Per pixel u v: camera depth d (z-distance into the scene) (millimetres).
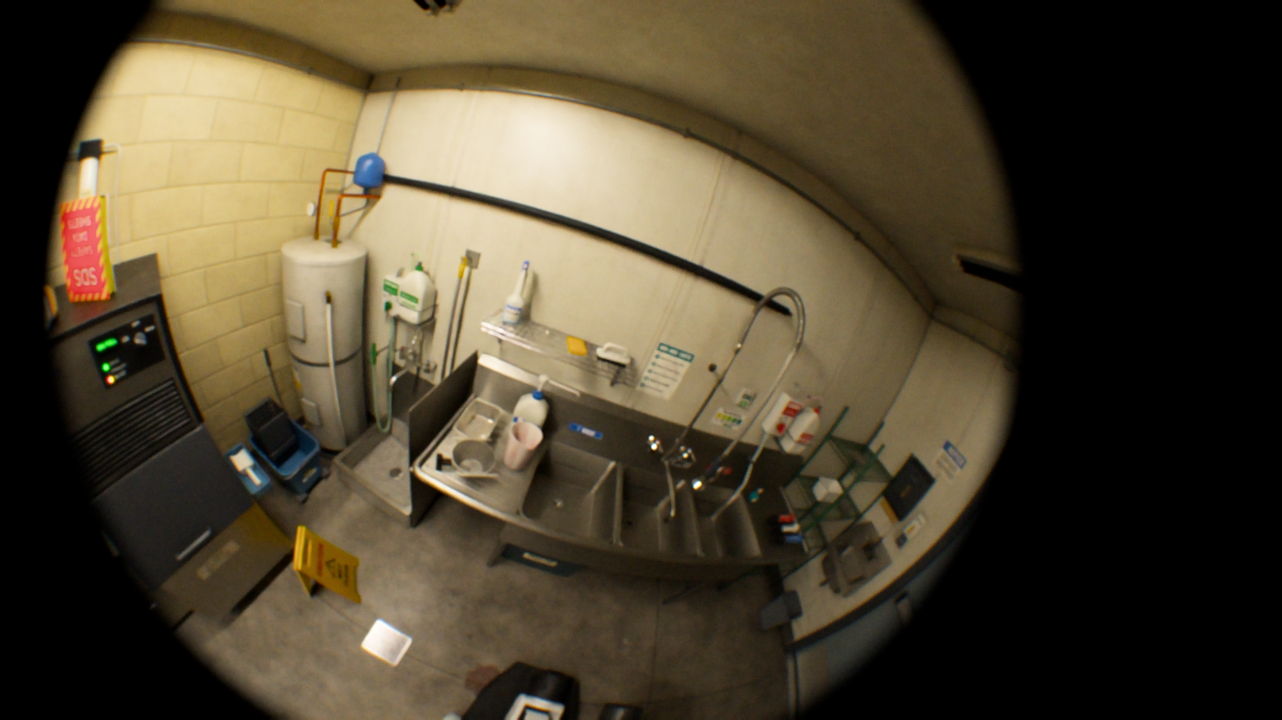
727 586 1047
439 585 977
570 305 1264
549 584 1144
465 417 1222
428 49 876
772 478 1134
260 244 996
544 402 1228
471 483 965
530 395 1240
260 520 539
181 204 458
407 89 1149
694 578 771
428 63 1033
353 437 1553
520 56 884
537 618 905
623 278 1170
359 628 534
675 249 1077
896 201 401
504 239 1262
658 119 942
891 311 724
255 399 1121
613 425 1304
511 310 1189
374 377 1532
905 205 362
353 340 1377
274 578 511
